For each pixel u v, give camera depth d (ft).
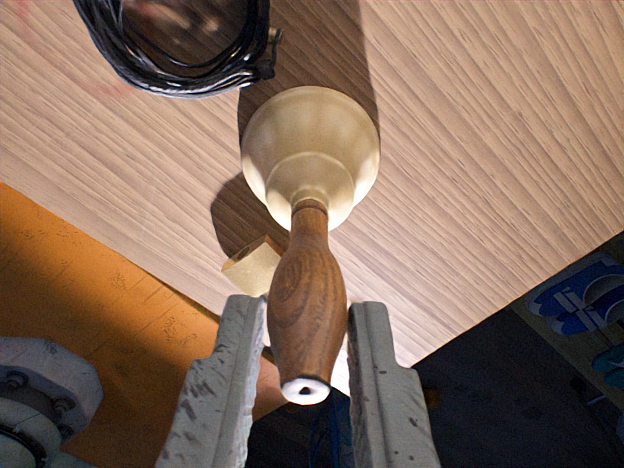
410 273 0.909
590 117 0.719
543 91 0.695
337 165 0.586
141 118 0.723
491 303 0.957
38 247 1.416
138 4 0.626
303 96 0.676
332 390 4.932
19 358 1.563
